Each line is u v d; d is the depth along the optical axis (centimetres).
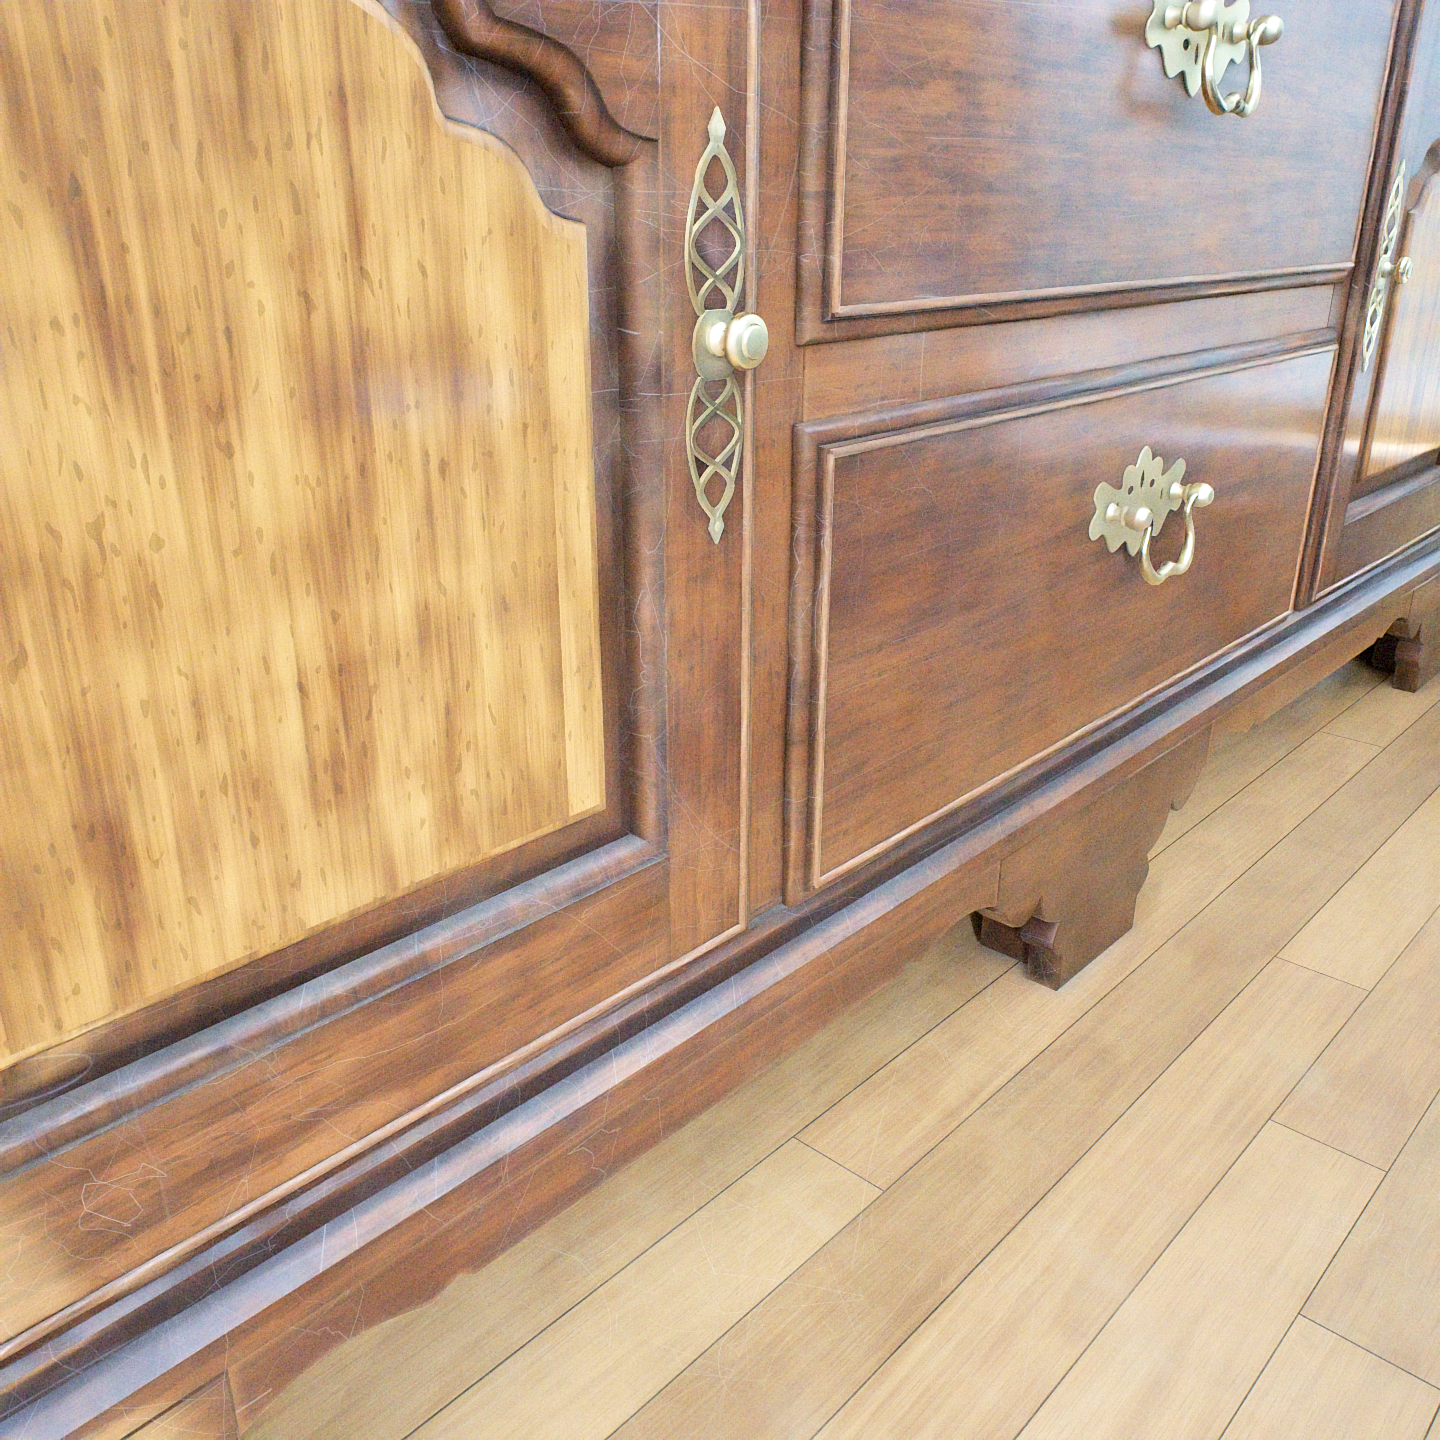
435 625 37.4
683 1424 49.5
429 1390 50.9
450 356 35.5
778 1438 49.0
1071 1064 70.3
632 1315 54.4
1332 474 93.2
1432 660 125.7
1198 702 83.4
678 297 41.2
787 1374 51.6
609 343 41.1
